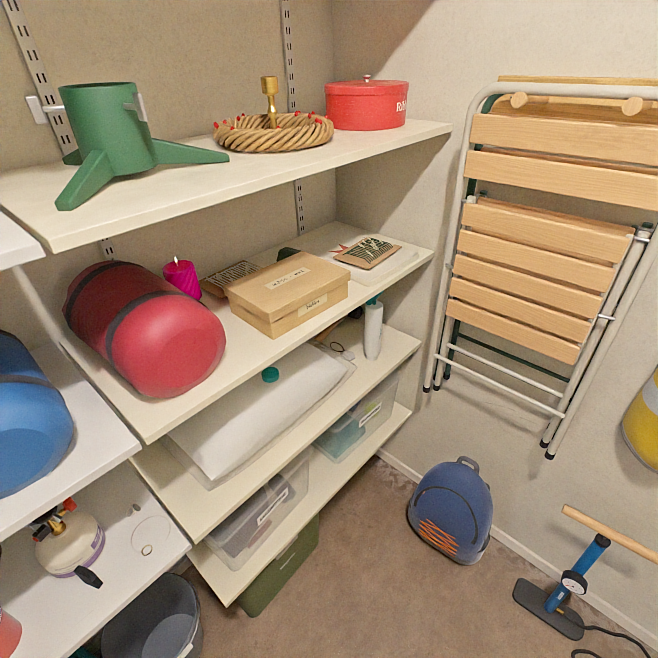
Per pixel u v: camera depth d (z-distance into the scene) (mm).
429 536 1473
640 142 640
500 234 920
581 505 1240
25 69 656
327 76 1126
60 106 551
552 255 791
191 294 937
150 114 823
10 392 524
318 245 1164
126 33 739
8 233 441
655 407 873
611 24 709
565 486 1249
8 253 403
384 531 1622
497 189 975
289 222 1236
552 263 797
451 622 1363
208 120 919
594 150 685
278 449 1008
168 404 684
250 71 949
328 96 905
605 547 1072
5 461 516
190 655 1210
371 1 975
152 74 797
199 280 1018
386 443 1841
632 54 708
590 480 1175
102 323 655
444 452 1581
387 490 1770
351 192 1295
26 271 768
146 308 634
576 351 848
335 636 1339
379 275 1007
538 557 1475
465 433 1449
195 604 1204
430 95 981
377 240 1133
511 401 1241
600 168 695
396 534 1611
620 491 1124
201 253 1044
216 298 969
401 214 1201
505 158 789
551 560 1446
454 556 1439
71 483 564
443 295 1061
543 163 748
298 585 1468
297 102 1085
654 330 883
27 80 663
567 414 969
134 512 871
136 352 608
